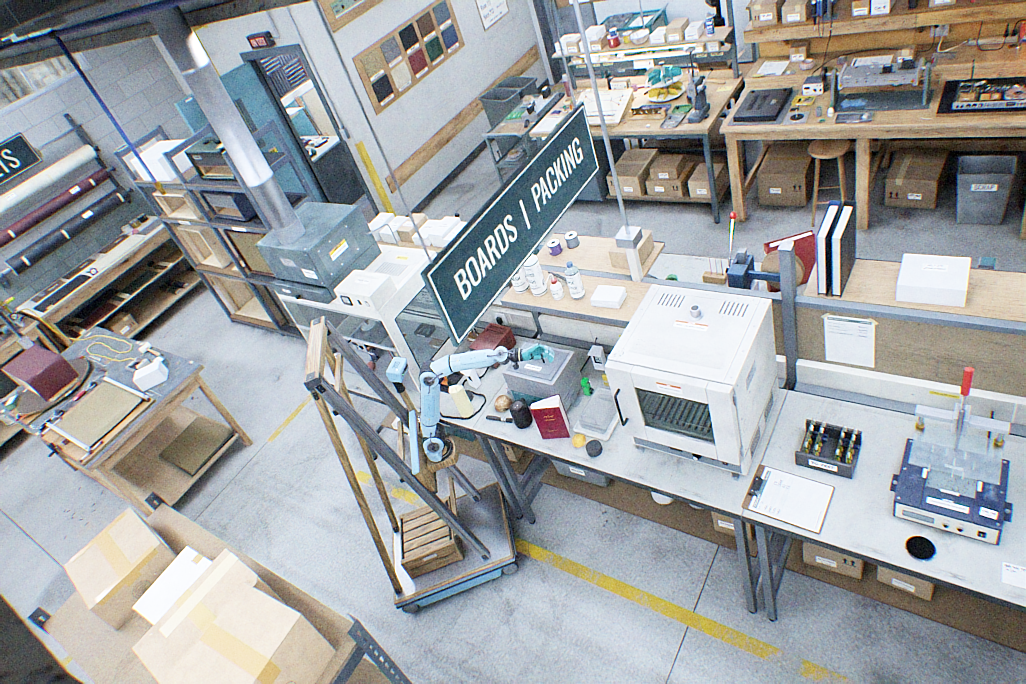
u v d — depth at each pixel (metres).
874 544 2.458
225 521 4.953
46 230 7.148
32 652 0.538
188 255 6.731
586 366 3.646
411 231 4.296
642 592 3.553
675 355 2.695
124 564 2.175
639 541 3.782
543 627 3.580
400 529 3.951
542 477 4.092
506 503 4.273
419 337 4.333
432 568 3.839
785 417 2.996
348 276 3.725
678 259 4.104
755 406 2.779
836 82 4.817
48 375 5.151
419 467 3.333
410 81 7.413
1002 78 4.433
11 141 3.555
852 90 4.984
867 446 2.763
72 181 7.288
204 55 3.194
